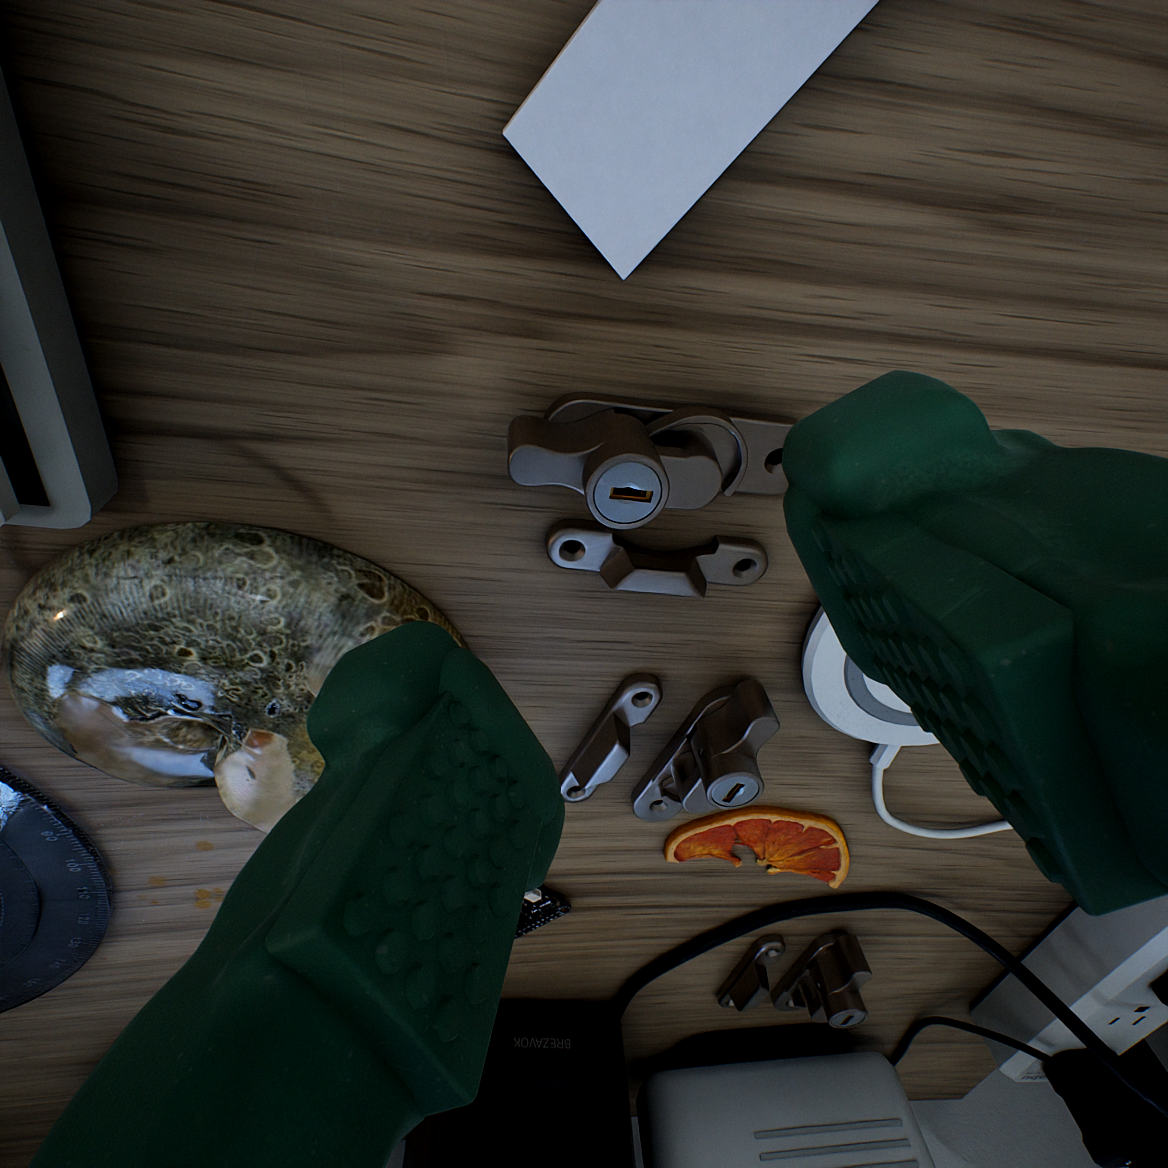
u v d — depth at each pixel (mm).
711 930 319
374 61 120
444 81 122
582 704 221
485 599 191
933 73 130
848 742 247
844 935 322
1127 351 167
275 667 170
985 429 58
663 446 149
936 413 58
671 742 235
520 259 140
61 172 125
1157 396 176
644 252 133
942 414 58
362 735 73
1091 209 147
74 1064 318
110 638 164
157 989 291
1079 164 142
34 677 172
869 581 55
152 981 287
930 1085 466
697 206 138
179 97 121
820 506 65
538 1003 343
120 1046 52
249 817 192
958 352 162
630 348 153
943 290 153
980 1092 510
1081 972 327
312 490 165
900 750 253
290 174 128
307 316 142
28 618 167
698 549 186
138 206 129
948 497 56
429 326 145
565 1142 295
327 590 169
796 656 218
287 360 147
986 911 332
